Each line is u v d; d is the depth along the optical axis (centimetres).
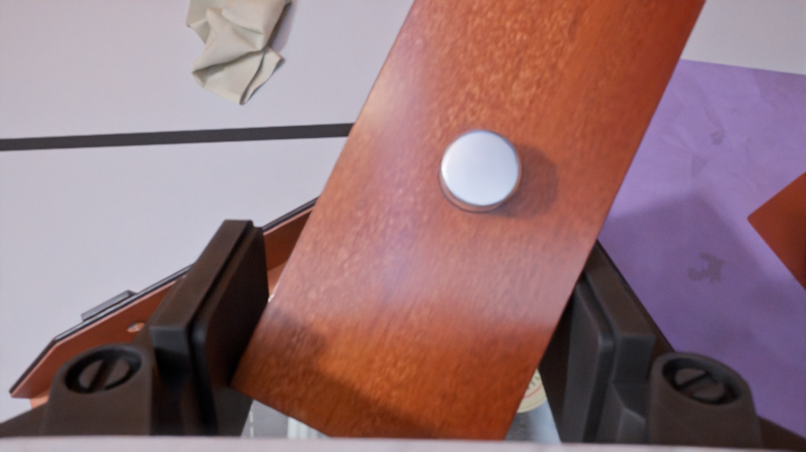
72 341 30.3
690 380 7.7
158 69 66.4
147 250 59.1
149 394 7.3
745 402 7.3
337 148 60.0
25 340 57.7
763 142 54.1
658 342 9.3
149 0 70.0
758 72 56.4
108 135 64.3
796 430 46.1
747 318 49.3
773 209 47.8
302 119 61.7
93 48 68.7
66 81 67.6
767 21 58.1
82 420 6.8
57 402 7.1
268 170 60.2
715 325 49.5
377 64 62.6
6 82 68.8
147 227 59.9
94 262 59.5
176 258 58.4
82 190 62.5
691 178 53.9
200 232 58.9
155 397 7.6
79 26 70.1
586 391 8.9
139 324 32.1
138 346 8.1
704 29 58.8
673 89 57.0
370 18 64.7
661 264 51.7
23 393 33.0
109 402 7.1
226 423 9.5
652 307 50.6
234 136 62.1
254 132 61.9
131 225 60.3
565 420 10.0
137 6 69.9
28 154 65.0
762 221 50.0
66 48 69.3
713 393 7.5
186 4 69.0
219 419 9.1
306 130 61.1
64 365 7.7
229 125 62.6
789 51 56.8
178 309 8.5
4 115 67.2
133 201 61.2
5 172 64.6
